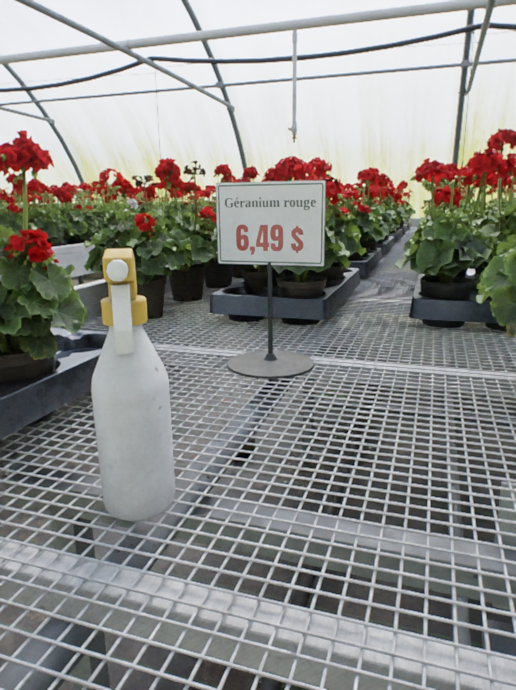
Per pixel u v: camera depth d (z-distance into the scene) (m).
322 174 1.365
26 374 0.639
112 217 1.195
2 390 0.598
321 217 0.801
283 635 0.348
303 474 2.062
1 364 0.618
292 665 0.347
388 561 0.549
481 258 1.048
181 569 1.541
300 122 5.373
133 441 0.438
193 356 0.950
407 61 4.577
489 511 1.803
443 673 0.318
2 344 0.650
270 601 0.368
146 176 1.347
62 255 2.328
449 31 3.216
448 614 1.362
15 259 0.602
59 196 2.381
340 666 0.316
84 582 0.399
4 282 0.589
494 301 0.651
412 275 1.892
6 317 0.592
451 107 4.882
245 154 5.851
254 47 4.726
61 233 2.369
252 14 4.393
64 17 2.890
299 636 0.347
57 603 0.406
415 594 0.373
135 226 1.204
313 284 1.130
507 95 4.665
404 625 1.329
